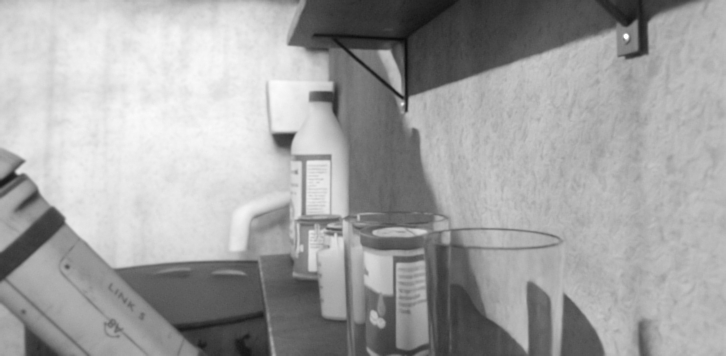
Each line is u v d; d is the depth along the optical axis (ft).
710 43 1.036
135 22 5.275
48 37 5.087
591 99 1.382
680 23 1.108
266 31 5.560
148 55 5.285
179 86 5.335
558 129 1.522
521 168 1.719
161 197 5.241
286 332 1.737
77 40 5.145
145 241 5.186
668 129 1.135
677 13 1.116
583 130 1.412
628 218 1.248
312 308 1.996
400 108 3.053
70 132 5.087
